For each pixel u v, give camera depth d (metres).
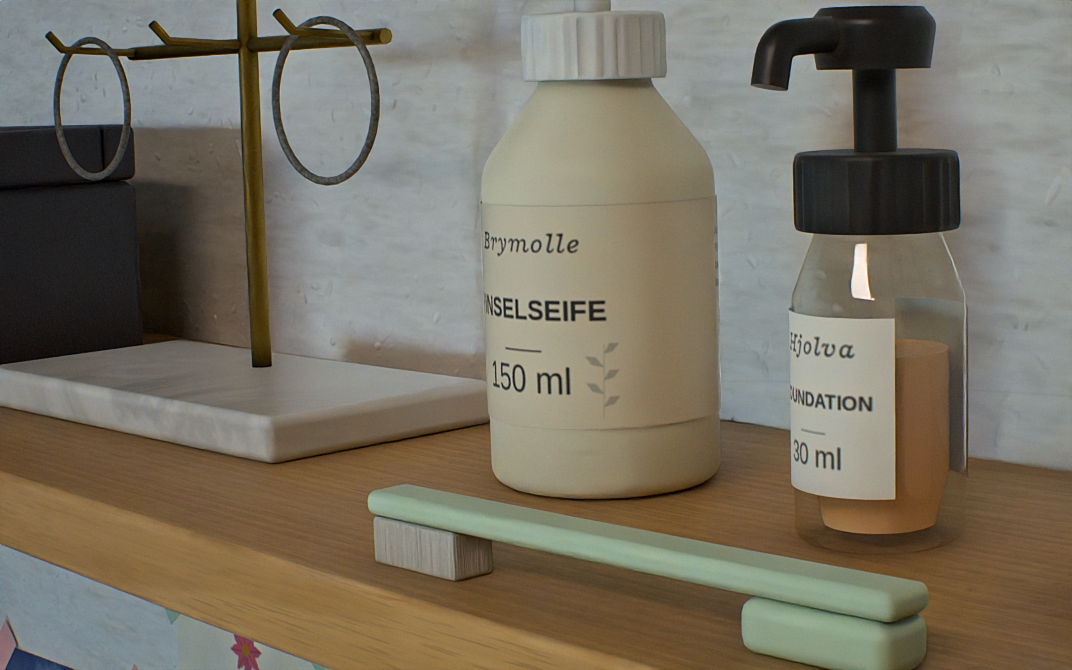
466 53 0.598
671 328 0.430
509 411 0.439
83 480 0.473
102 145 0.672
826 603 0.303
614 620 0.339
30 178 0.654
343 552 0.394
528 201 0.428
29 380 0.570
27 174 0.653
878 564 0.370
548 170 0.425
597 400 0.428
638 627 0.334
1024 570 0.360
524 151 0.431
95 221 0.670
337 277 0.662
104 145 0.671
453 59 0.603
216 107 0.709
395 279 0.638
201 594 0.414
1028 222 0.450
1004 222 0.455
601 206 0.423
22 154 0.651
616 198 0.423
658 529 0.406
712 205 0.440
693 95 0.528
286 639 0.390
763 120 0.510
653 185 0.425
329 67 0.653
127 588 0.440
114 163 0.585
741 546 0.389
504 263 0.435
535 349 0.431
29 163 0.653
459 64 0.601
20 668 0.892
